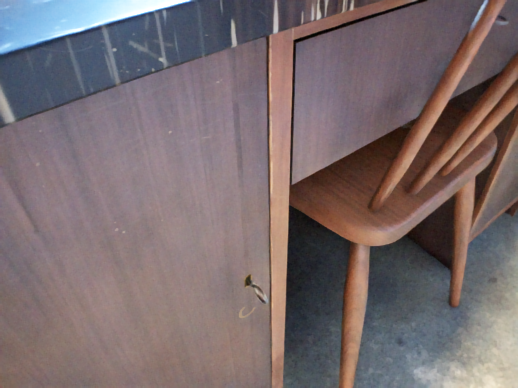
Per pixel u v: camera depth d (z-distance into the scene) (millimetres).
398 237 517
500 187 861
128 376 393
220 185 328
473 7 417
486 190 820
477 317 894
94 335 332
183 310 389
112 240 291
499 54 515
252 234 391
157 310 365
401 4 346
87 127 235
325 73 333
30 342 293
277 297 489
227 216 354
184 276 362
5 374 294
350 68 349
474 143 502
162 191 295
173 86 255
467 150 515
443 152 460
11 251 246
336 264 1019
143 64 202
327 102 354
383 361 831
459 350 840
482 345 844
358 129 405
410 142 402
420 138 393
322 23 303
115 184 267
